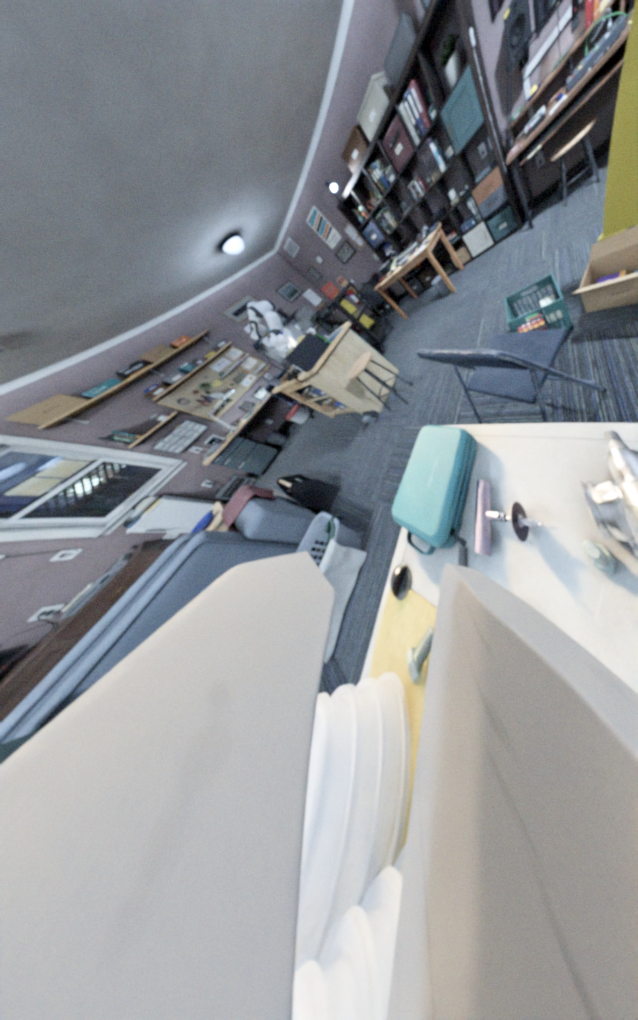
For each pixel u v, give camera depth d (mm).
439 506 392
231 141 2233
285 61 2211
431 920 53
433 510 395
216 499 3630
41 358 2834
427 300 3667
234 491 3537
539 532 338
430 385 2062
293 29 2130
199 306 3912
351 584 1310
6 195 1599
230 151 2291
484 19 2277
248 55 1941
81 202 1806
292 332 4828
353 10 2471
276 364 4497
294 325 4891
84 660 1127
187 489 3465
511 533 359
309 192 3757
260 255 4570
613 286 1224
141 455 3263
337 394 2315
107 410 3189
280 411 4390
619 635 263
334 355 2115
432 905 54
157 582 1193
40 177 1612
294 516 1523
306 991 317
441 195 2892
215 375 3834
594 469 340
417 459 495
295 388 2580
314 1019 307
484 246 3171
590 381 1002
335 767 1000
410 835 63
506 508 382
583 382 880
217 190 2484
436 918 52
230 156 2326
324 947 318
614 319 1265
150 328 3530
